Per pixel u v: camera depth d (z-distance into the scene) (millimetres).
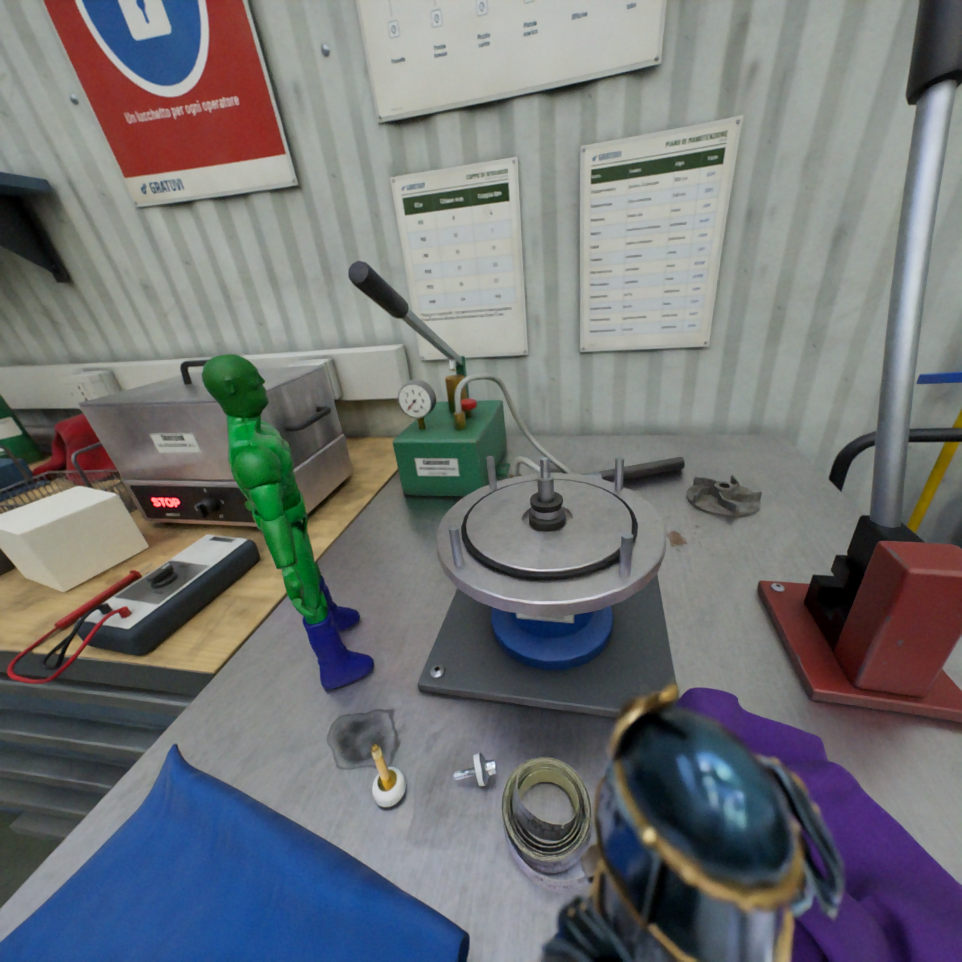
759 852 59
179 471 613
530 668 377
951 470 762
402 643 429
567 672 370
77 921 266
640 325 749
